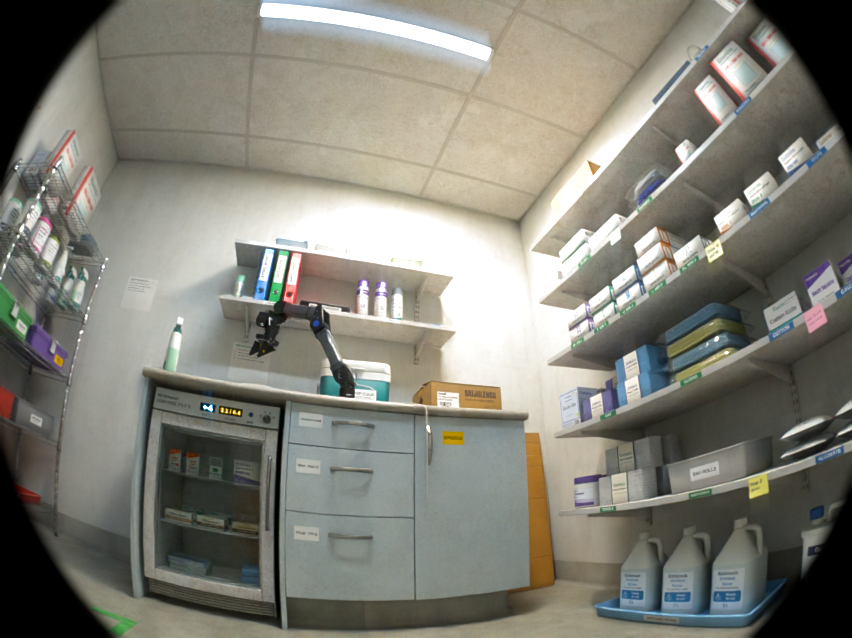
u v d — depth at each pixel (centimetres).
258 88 185.7
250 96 189.4
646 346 123.1
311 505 123.4
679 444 126.1
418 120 217.0
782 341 72.8
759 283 103.7
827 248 78.9
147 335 176.7
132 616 66.2
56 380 143.4
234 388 129.6
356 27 158.8
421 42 169.2
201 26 139.8
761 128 82.0
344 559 118.3
